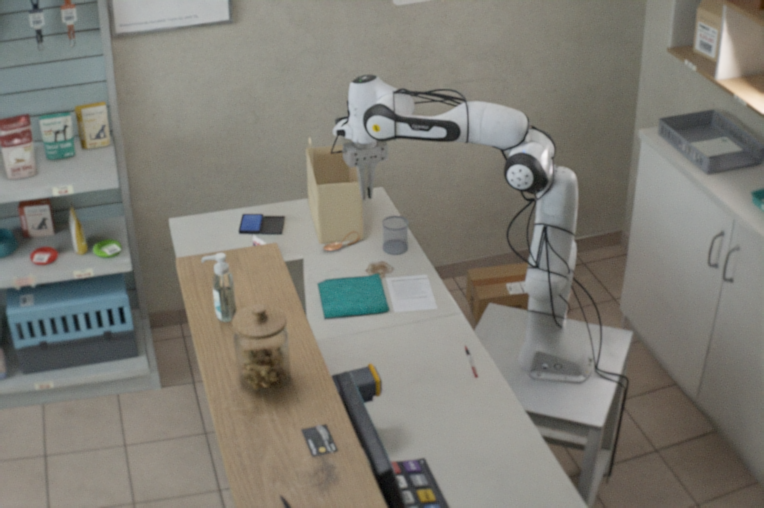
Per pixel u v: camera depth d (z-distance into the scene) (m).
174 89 3.614
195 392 3.619
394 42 3.800
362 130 2.717
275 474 1.800
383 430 2.375
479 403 2.462
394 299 2.890
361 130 2.717
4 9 3.283
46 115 3.347
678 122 3.557
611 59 4.125
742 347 3.064
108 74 3.453
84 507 3.035
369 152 2.763
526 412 2.640
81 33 3.403
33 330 3.727
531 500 2.138
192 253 3.121
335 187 3.100
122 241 3.555
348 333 2.743
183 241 3.187
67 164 3.378
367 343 2.701
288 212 3.357
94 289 3.527
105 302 3.478
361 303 2.847
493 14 3.877
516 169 2.503
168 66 3.572
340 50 3.748
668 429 3.370
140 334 3.750
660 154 3.457
